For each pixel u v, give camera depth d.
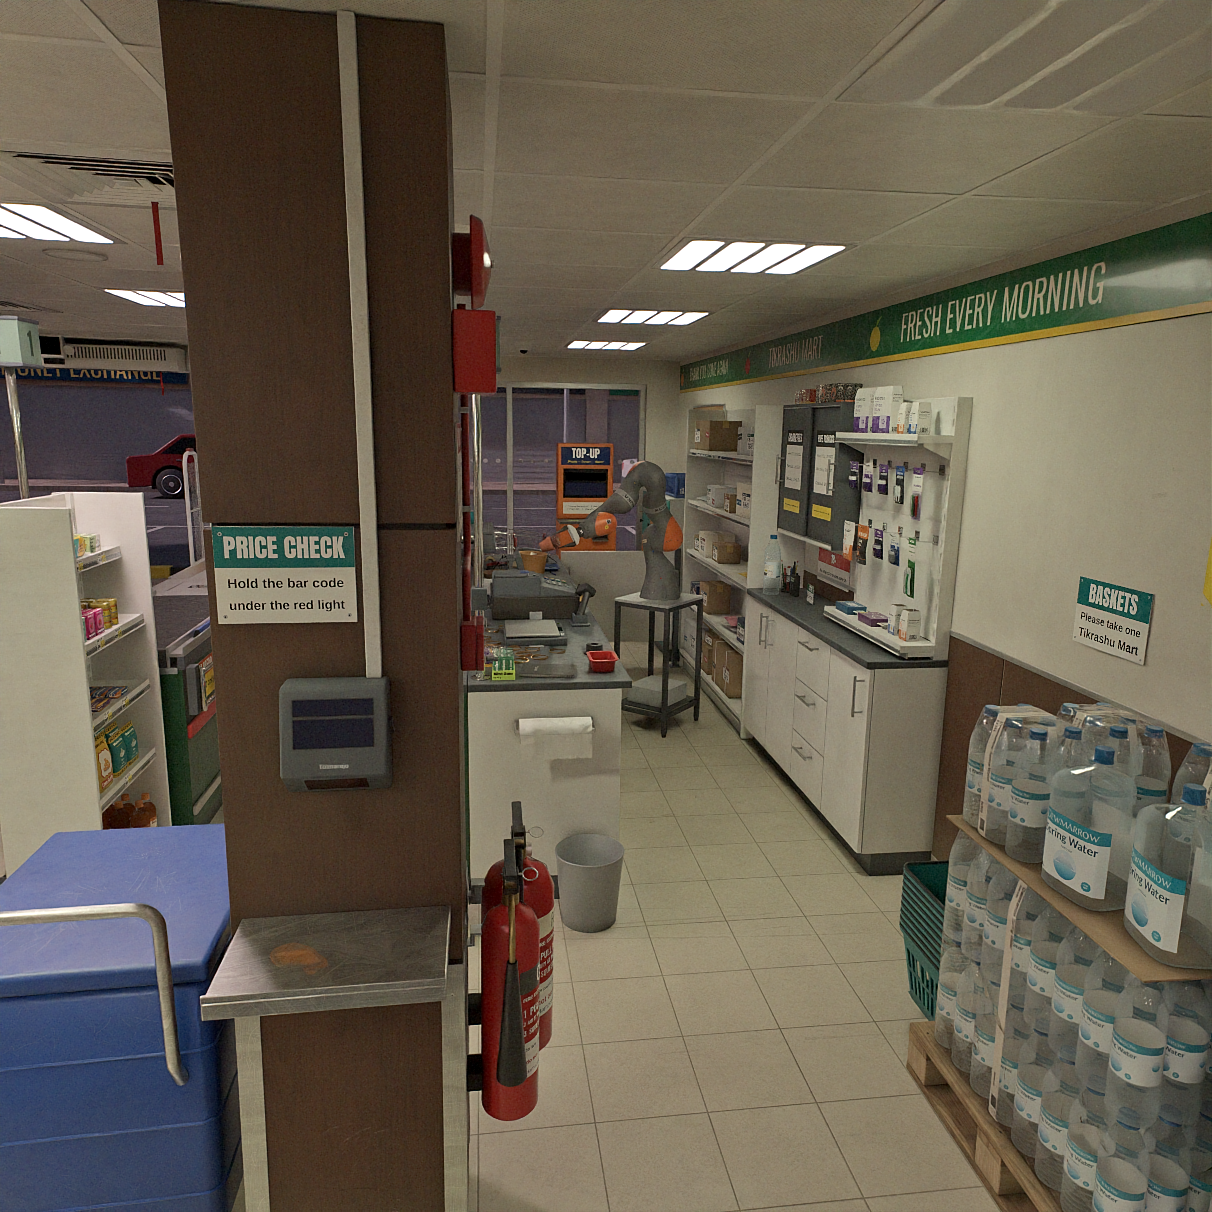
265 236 1.383
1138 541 2.517
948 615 3.492
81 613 2.870
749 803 4.346
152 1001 1.757
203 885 2.037
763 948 3.146
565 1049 2.627
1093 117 1.742
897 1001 2.874
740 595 6.161
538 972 1.788
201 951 1.788
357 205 1.376
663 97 1.647
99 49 1.499
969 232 2.743
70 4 1.337
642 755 4.953
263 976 1.427
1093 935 1.840
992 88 1.572
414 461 1.479
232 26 1.324
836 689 3.814
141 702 3.541
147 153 2.049
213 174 1.357
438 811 1.604
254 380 1.421
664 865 3.721
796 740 4.307
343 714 1.470
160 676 3.610
